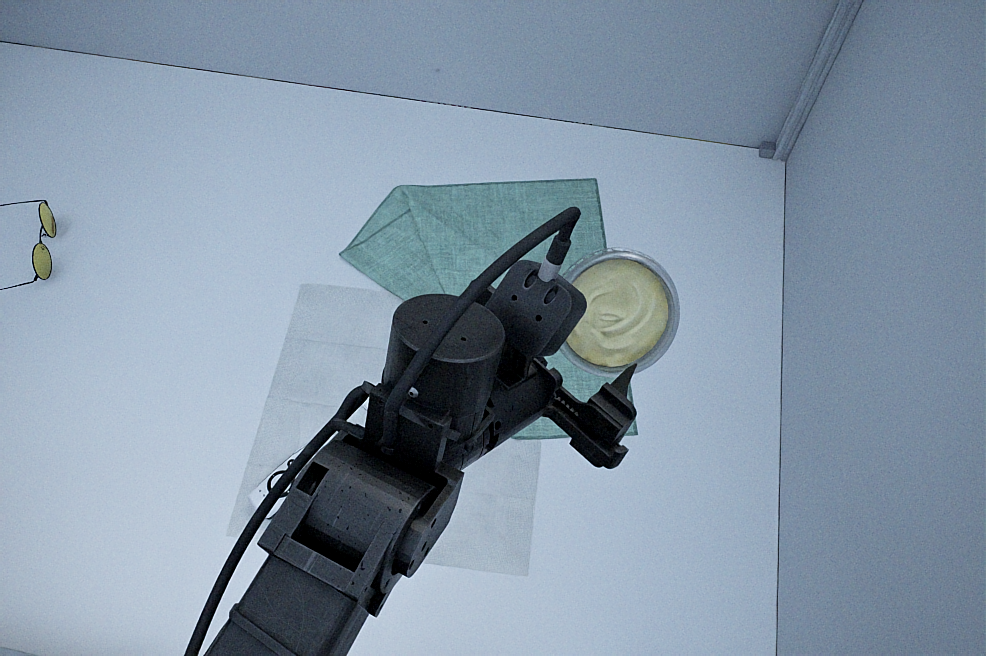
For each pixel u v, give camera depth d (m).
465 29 1.055
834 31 0.923
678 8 0.961
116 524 0.868
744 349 0.971
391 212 1.081
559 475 0.892
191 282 1.028
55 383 0.956
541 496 0.880
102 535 0.862
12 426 0.928
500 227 1.066
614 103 1.116
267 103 1.189
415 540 0.383
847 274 0.778
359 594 0.359
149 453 0.909
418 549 0.389
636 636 0.805
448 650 0.800
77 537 0.861
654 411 0.930
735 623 0.811
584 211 1.079
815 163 0.965
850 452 0.691
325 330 0.989
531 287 0.449
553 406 0.512
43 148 1.147
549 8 0.999
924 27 0.688
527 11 1.010
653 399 0.938
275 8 1.089
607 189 1.099
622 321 0.588
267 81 1.212
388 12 1.056
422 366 0.378
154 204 1.093
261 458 0.904
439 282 1.015
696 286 1.017
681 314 0.997
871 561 0.610
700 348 0.972
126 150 1.144
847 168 0.836
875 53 0.809
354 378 0.955
